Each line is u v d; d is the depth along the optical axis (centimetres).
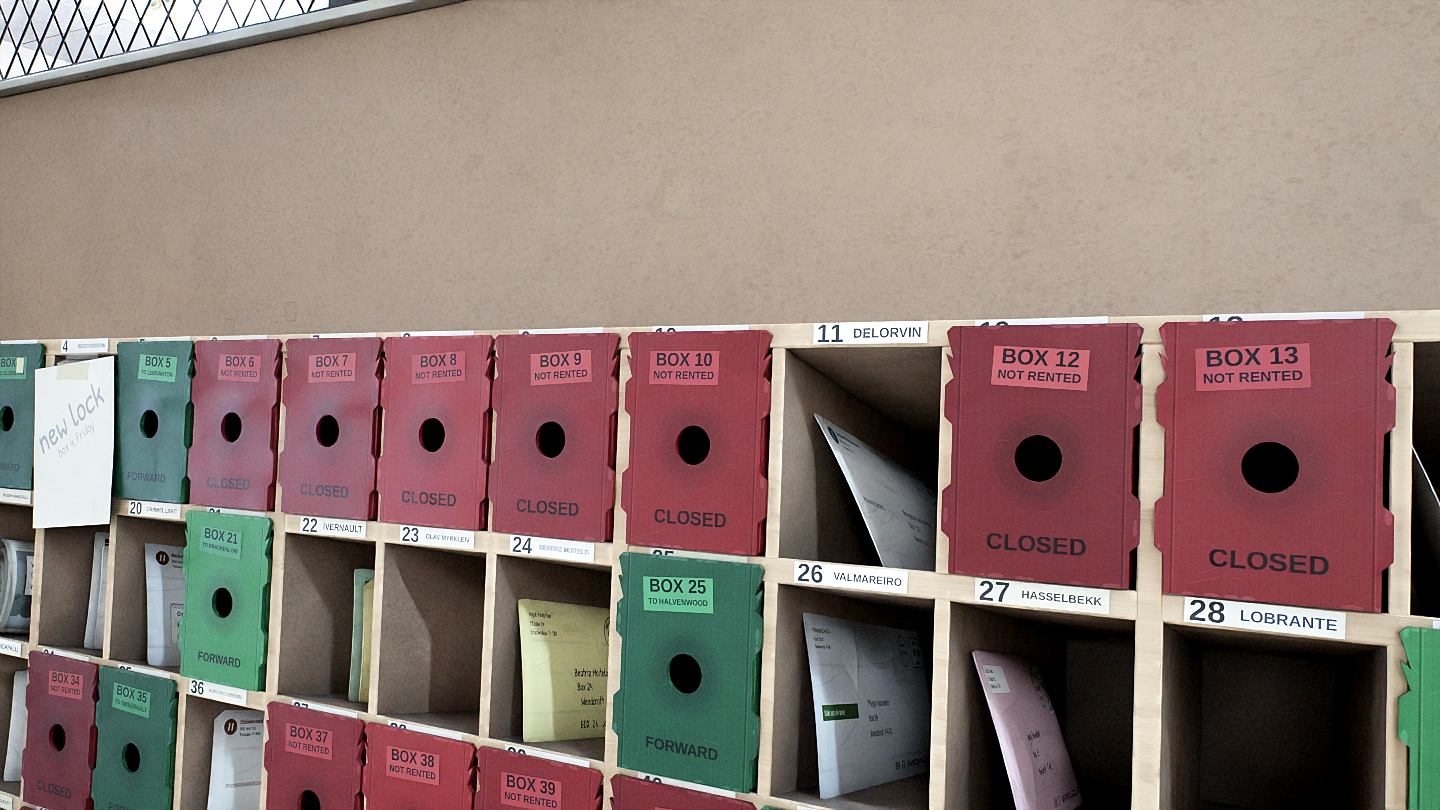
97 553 93.7
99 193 154.7
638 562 62.0
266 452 77.1
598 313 112.8
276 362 77.1
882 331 56.1
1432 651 43.9
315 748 73.4
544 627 71.3
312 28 134.5
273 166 137.6
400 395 71.3
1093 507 50.4
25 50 339.8
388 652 72.6
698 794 59.4
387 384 71.9
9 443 92.3
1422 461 67.5
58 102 160.6
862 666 68.6
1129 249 88.3
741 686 58.5
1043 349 51.8
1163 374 49.7
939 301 95.6
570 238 115.0
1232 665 80.8
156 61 148.9
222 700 78.5
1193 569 48.3
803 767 62.2
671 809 60.2
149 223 149.0
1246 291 84.1
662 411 61.7
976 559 52.9
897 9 98.9
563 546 64.9
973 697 58.7
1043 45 92.4
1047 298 91.2
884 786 67.2
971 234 94.6
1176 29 87.5
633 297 110.9
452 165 123.4
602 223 113.2
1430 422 57.9
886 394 67.2
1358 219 80.8
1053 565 51.1
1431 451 64.6
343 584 81.4
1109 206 89.2
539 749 65.3
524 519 66.0
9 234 165.0
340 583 81.2
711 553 60.3
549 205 116.6
